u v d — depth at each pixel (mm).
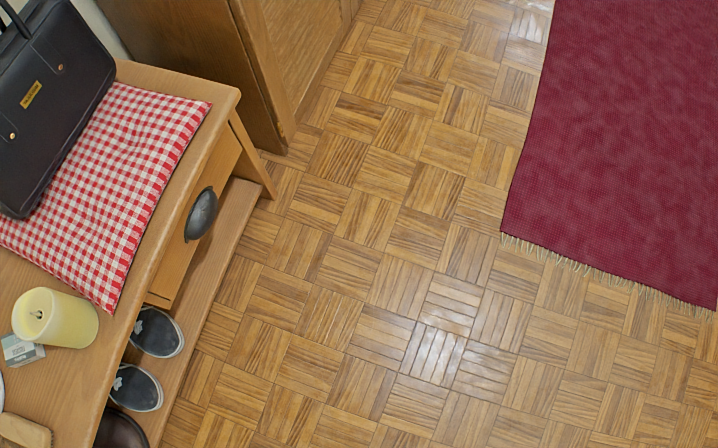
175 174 680
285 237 1107
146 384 869
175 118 662
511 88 1217
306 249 1099
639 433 955
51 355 601
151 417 890
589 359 1014
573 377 1003
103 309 601
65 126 596
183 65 867
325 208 1126
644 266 1067
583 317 1043
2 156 503
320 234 1108
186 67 872
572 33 1269
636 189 1126
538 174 1138
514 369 1014
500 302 1058
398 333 1042
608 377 1000
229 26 689
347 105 1204
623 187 1127
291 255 1095
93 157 644
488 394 999
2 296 626
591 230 1096
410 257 1091
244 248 1101
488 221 1113
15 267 640
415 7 1299
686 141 1168
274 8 751
